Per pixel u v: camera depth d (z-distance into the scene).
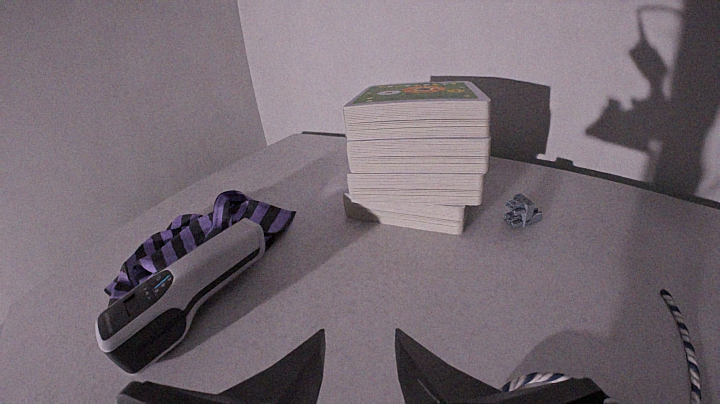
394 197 0.331
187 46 0.655
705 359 0.099
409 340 0.098
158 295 0.210
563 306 0.209
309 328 0.240
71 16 0.345
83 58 0.413
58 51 0.350
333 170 0.542
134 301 0.205
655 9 0.220
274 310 0.262
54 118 0.391
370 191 0.335
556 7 0.333
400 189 0.323
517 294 0.236
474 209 0.369
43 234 0.403
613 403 0.112
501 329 0.208
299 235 0.370
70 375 0.163
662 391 0.102
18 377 0.138
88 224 0.517
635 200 0.315
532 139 0.486
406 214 0.347
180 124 0.711
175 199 0.537
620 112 0.348
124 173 0.594
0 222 0.299
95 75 0.456
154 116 0.636
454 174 0.297
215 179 0.598
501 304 0.230
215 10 0.685
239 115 0.877
